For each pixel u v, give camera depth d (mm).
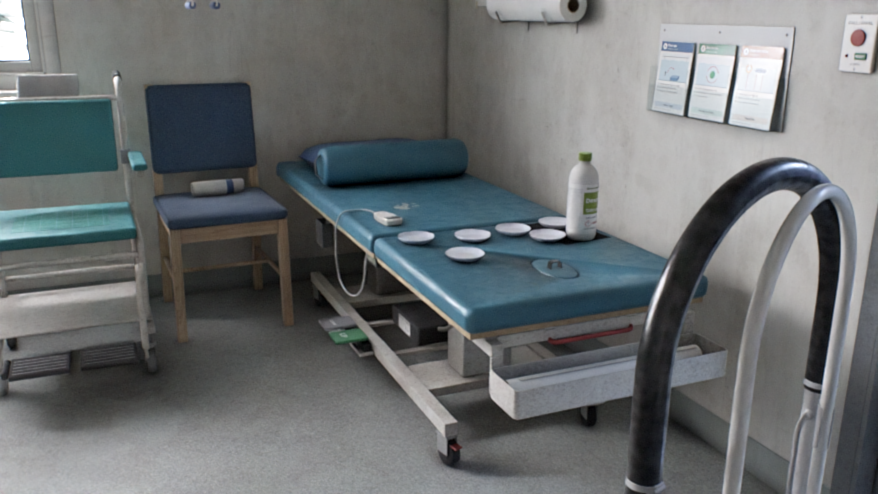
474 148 3615
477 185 3049
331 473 2202
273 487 2136
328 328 2801
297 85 3540
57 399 2606
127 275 3468
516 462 2263
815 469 1465
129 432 2407
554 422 2484
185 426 2444
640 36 2461
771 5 1984
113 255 2643
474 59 3521
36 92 2826
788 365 2056
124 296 2939
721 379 2290
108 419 2482
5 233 2559
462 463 2256
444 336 2819
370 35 3609
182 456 2280
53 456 2275
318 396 2639
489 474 2203
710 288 2293
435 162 3091
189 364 2869
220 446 2334
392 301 3204
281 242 3129
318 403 2592
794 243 1996
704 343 2007
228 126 3371
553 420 2497
